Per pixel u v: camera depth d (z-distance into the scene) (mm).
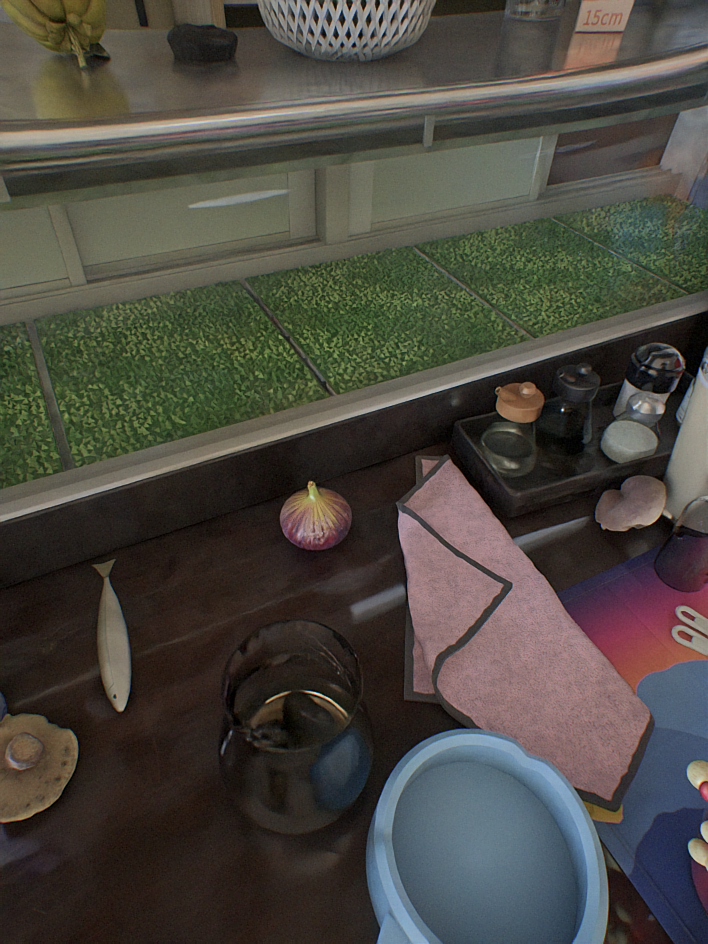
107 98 412
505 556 488
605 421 620
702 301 674
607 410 633
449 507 524
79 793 364
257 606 459
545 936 316
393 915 296
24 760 340
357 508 533
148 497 473
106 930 321
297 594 467
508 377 582
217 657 428
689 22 620
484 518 510
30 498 438
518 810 356
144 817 356
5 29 519
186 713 400
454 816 352
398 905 294
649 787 374
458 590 465
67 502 443
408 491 550
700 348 710
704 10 650
